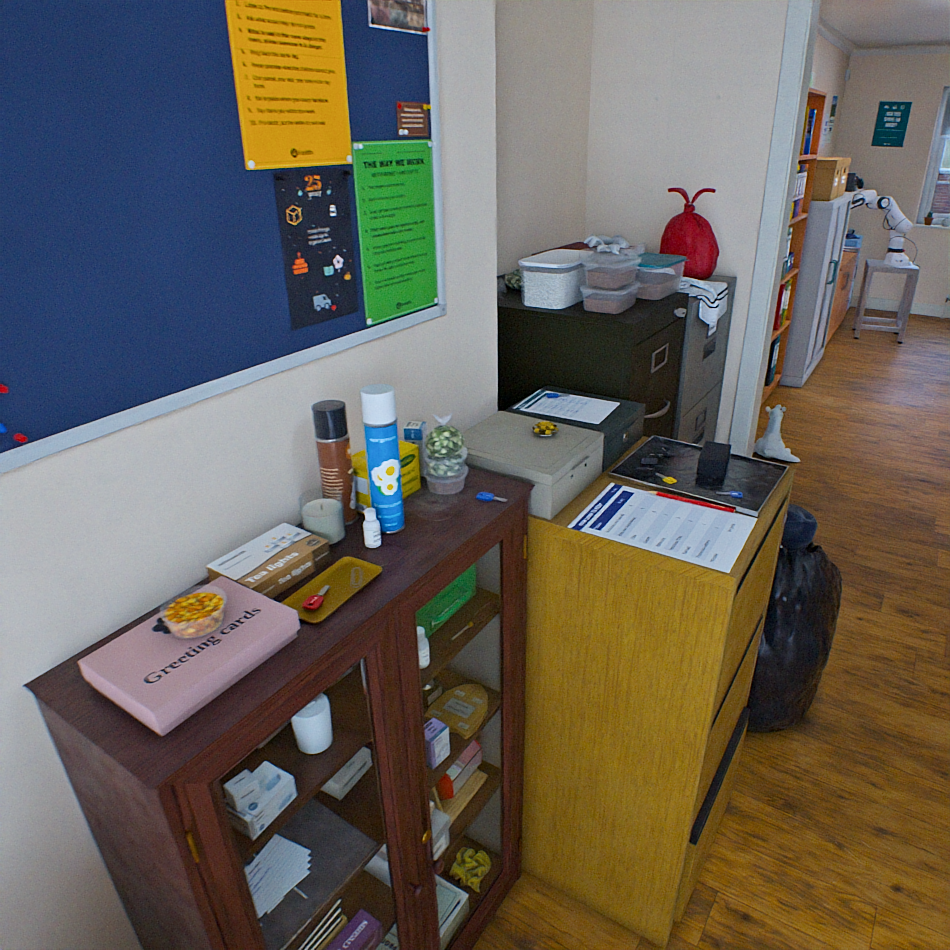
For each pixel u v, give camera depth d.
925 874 1.736
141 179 0.815
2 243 0.706
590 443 1.402
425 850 1.264
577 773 1.529
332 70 1.015
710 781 1.531
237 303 0.974
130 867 0.894
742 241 2.330
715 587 1.162
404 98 1.157
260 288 1.001
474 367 1.550
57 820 0.919
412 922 1.289
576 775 1.533
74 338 0.793
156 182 0.832
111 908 1.027
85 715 0.776
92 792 0.852
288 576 0.992
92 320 0.806
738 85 2.158
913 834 1.842
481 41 1.307
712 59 2.170
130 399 0.870
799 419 4.582
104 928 1.023
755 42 2.087
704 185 2.329
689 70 2.219
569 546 1.301
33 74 0.691
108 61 0.750
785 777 2.031
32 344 0.755
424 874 1.286
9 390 0.745
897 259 6.062
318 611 0.947
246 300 0.985
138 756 0.723
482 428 1.479
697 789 1.358
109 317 0.822
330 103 1.027
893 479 3.773
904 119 6.676
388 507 1.108
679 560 1.185
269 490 1.118
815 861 1.784
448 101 1.268
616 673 1.355
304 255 1.055
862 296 6.195
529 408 1.610
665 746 1.356
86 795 0.875
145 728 0.759
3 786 0.844
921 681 2.372
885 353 5.939
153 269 0.856
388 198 1.181
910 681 2.374
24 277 0.732
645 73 2.295
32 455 0.777
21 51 0.676
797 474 3.847
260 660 0.852
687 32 2.179
